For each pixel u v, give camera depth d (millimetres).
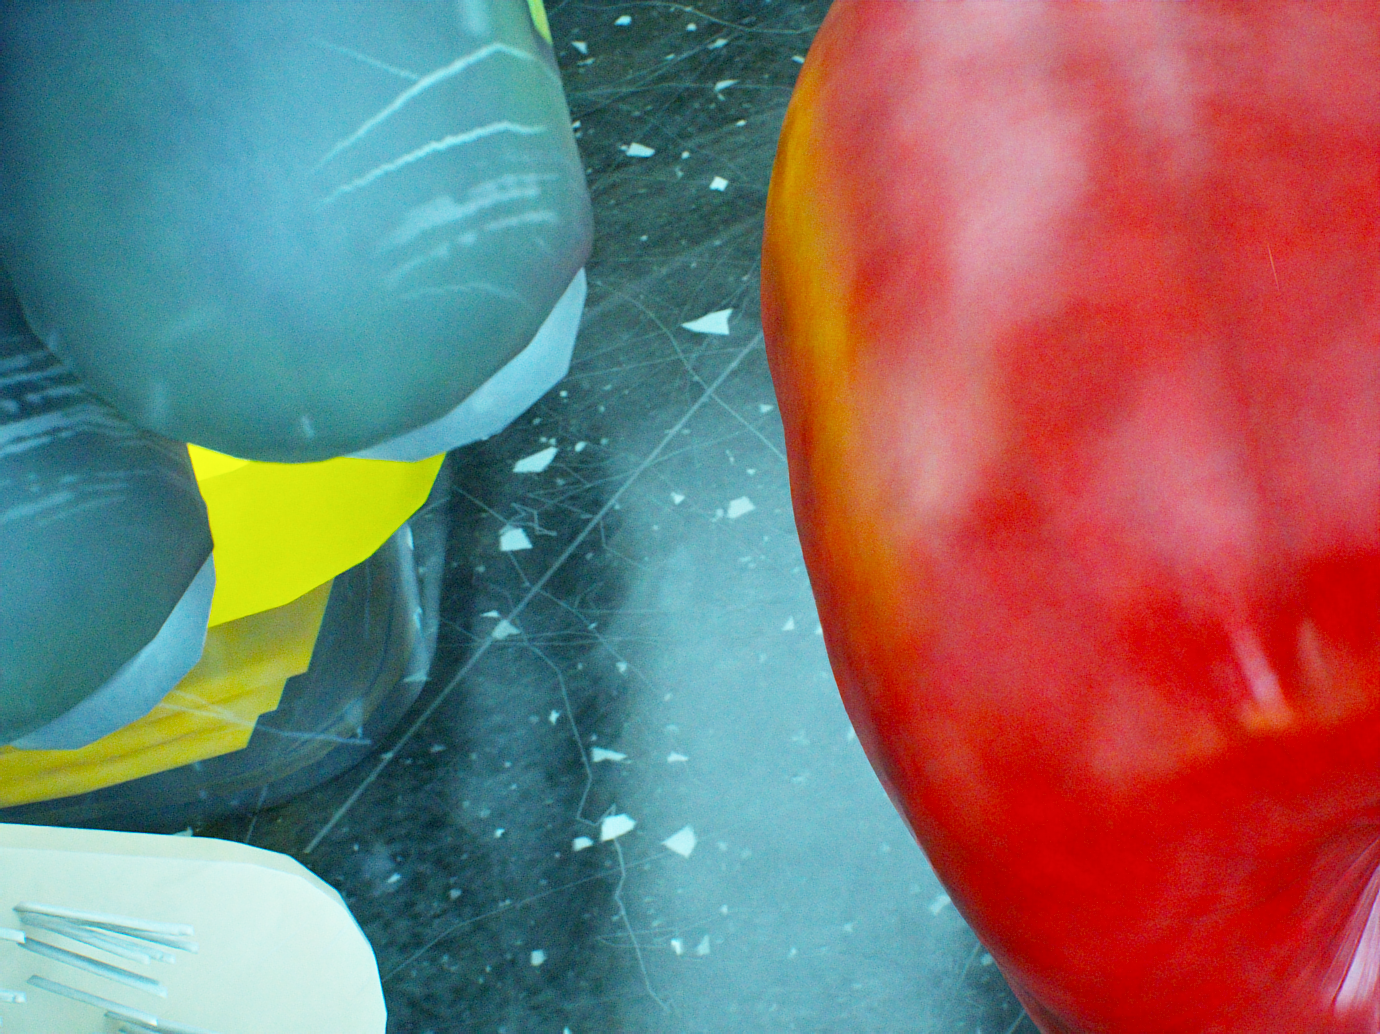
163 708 253
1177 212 169
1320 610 155
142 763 254
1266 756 158
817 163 199
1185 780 159
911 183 186
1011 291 172
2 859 175
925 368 175
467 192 64
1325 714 156
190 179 62
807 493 188
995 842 167
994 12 188
